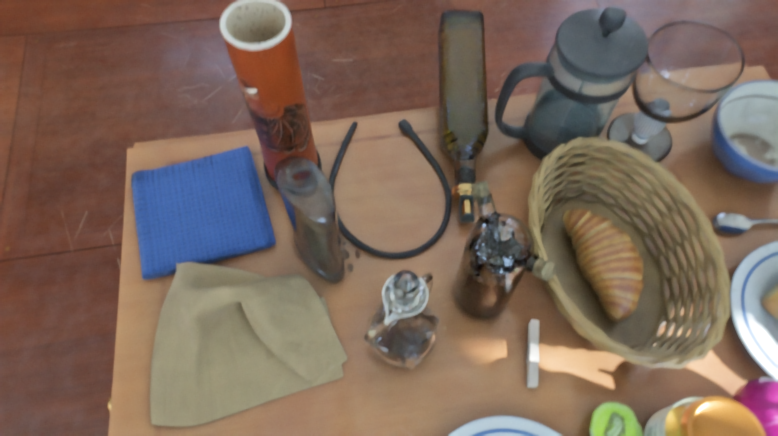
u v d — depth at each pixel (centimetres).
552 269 53.1
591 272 66.9
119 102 172.8
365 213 74.9
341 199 75.8
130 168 77.7
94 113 170.8
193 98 173.9
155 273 69.4
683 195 67.1
